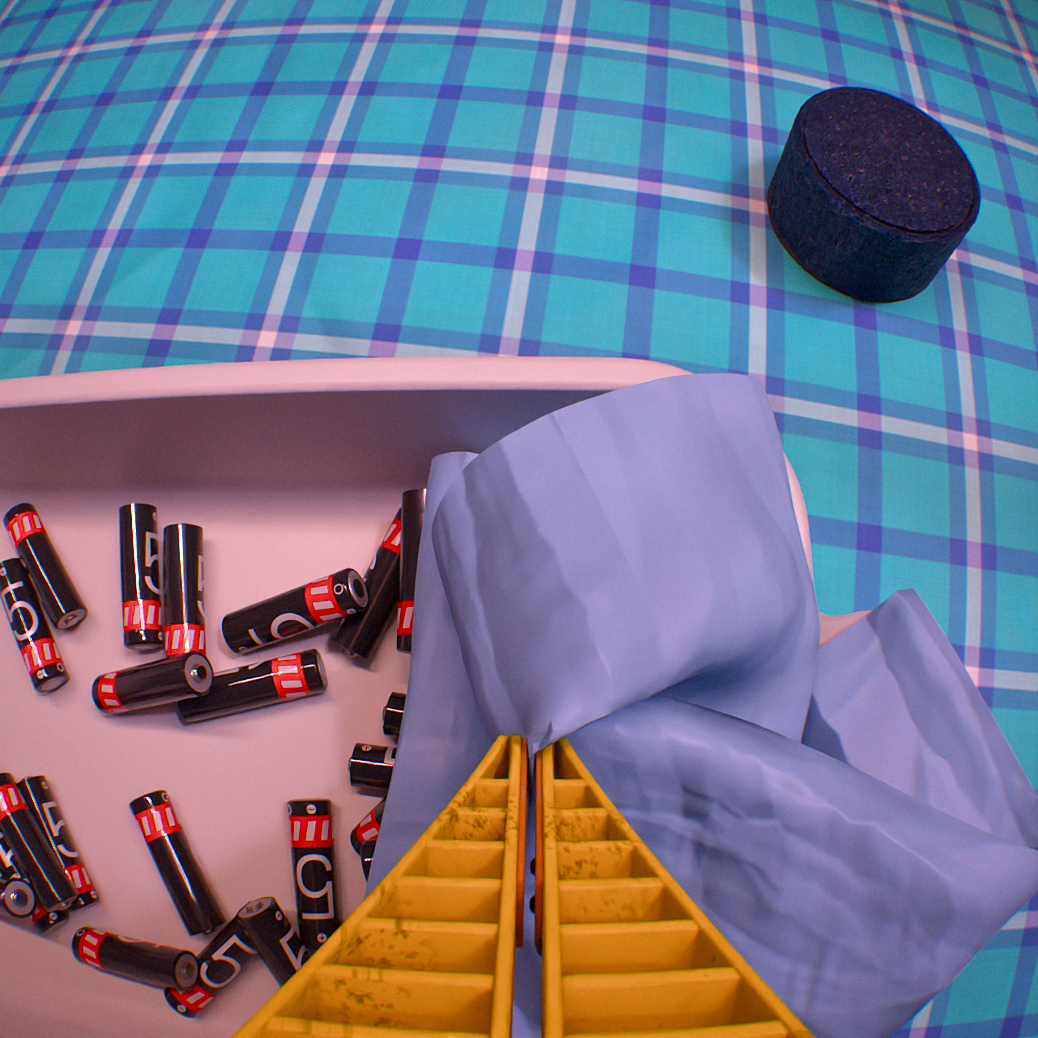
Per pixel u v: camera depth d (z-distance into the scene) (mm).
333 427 241
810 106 283
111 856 250
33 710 264
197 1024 231
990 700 266
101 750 260
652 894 98
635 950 88
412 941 89
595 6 362
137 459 260
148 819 239
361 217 325
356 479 274
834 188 272
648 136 335
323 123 341
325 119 342
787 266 315
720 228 320
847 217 272
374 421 238
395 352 307
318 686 255
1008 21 372
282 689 253
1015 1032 228
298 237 323
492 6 363
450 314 311
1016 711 264
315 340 309
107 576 277
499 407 230
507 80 346
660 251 317
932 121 283
